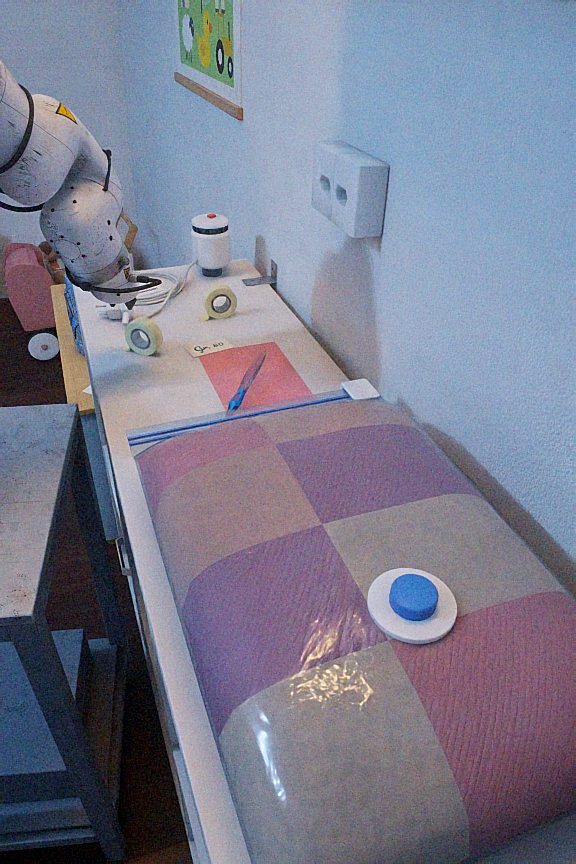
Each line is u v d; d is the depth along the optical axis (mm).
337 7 753
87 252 728
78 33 2351
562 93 459
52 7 2271
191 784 444
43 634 651
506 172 536
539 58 473
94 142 707
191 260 1870
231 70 1175
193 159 1611
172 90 1695
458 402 676
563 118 464
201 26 1308
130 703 1283
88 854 1049
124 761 1184
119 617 1181
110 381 876
